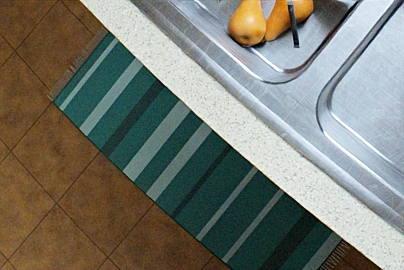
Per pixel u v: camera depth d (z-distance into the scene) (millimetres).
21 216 1266
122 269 1225
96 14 499
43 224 1260
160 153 1314
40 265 1227
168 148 1318
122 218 1266
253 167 1301
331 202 442
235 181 1291
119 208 1274
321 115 518
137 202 1279
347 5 691
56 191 1287
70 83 1374
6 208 1273
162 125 1337
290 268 1220
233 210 1268
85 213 1269
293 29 644
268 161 455
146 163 1306
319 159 451
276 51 675
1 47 1414
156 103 1355
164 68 482
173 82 478
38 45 1414
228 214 1264
